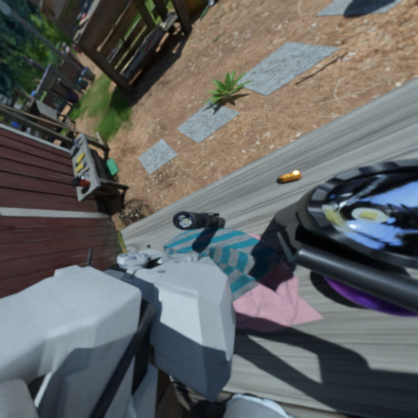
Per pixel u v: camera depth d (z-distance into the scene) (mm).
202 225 104
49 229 1086
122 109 2067
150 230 254
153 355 916
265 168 172
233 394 141
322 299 122
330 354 113
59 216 1220
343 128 141
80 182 1254
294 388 119
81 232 1255
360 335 107
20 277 793
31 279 818
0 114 1546
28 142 1617
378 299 86
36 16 6974
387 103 128
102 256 1227
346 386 105
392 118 125
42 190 1291
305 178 148
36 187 1271
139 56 1831
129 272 75
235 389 140
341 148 138
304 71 879
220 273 73
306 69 873
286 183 157
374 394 99
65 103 3961
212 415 145
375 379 100
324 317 119
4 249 831
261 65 1053
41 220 1093
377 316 105
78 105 3886
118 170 1832
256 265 123
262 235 158
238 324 139
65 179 1619
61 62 4431
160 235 239
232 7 1384
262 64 1050
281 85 935
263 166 174
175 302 51
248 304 138
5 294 713
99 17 1389
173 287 54
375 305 87
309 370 117
